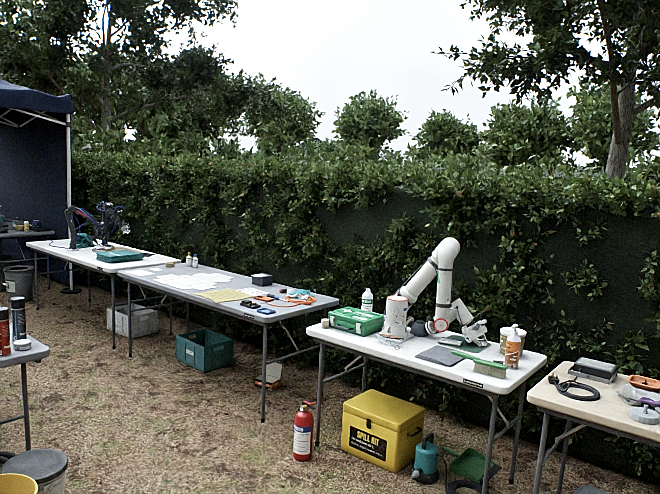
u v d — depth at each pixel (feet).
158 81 74.679
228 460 9.873
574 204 9.762
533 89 41.887
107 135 50.421
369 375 12.864
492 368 8.217
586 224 9.860
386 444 9.738
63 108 19.939
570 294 10.152
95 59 59.112
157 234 18.829
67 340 15.774
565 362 8.949
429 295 12.119
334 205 13.535
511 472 9.467
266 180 14.652
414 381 12.569
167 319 18.472
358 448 10.169
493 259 11.081
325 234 13.846
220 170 16.195
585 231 9.882
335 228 13.684
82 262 15.557
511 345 8.471
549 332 10.301
